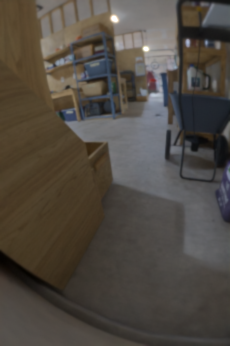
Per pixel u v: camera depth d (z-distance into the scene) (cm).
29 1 15.0
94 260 51.2
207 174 88.5
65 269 41.7
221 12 33.0
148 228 61.5
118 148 141.8
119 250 54.1
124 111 342.8
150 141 149.1
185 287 36.3
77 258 49.0
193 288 35.2
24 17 16.8
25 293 20.8
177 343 15.6
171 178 90.6
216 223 55.6
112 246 56.1
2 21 13.1
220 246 45.6
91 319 23.7
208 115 70.8
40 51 25.3
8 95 19.4
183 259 45.7
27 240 27.3
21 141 24.5
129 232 61.2
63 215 39.9
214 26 51.3
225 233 49.8
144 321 29.3
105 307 34.9
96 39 201.8
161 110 319.3
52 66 262.1
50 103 33.6
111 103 250.4
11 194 23.5
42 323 10.8
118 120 254.9
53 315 17.2
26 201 27.2
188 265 43.1
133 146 142.0
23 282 31.3
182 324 25.6
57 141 34.4
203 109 69.4
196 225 57.6
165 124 204.2
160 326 26.9
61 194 38.4
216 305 27.2
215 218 58.1
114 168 110.0
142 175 97.7
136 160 116.6
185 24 85.1
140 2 193.7
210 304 28.3
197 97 65.5
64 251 41.1
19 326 6.8
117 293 39.0
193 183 83.0
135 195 81.7
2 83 17.5
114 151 136.8
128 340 18.3
